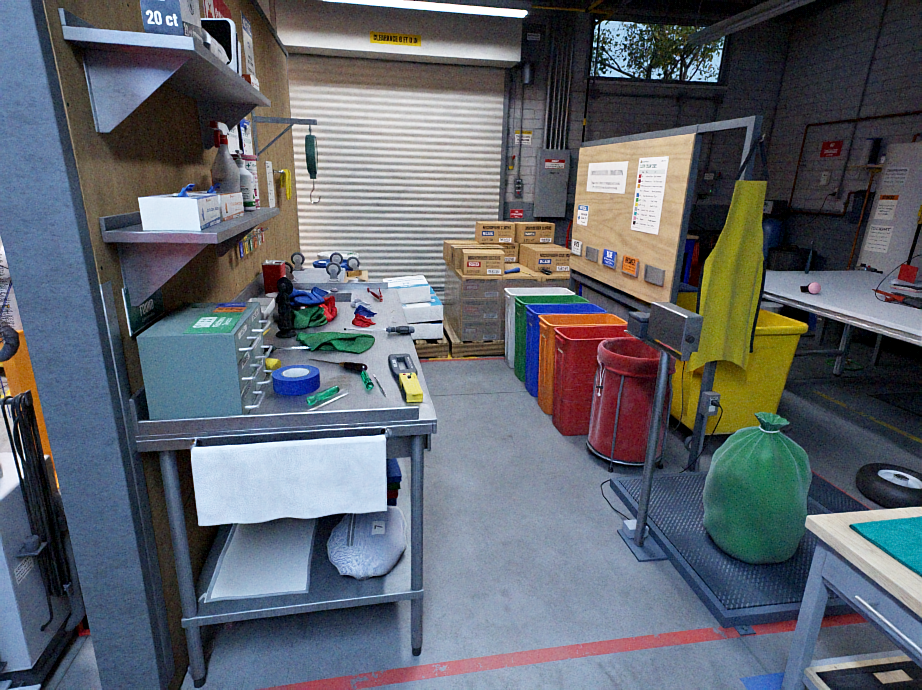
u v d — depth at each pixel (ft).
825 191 19.393
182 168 5.759
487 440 10.405
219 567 5.712
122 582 4.470
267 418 4.521
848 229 18.535
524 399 12.386
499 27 17.576
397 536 5.988
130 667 4.725
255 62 10.098
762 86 21.188
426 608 6.348
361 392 5.353
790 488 6.537
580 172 13.689
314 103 18.444
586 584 6.791
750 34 20.506
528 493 8.694
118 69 3.882
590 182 13.082
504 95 19.340
